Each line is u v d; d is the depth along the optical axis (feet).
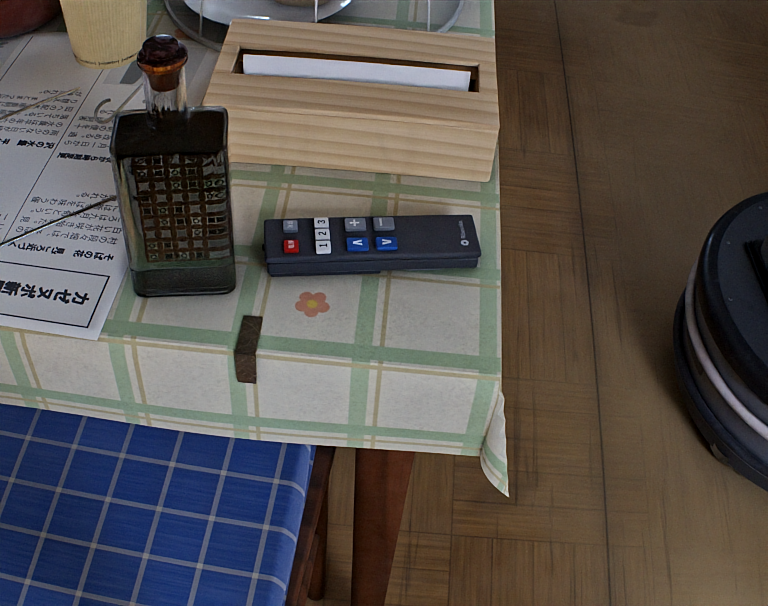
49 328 2.368
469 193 2.812
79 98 3.018
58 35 3.273
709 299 4.801
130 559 2.810
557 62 7.658
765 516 4.912
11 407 3.144
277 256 2.482
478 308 2.513
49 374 2.496
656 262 6.164
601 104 7.306
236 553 2.858
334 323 2.447
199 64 3.174
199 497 2.979
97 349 2.398
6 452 3.022
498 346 2.432
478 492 4.935
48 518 2.875
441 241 2.558
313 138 2.755
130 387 2.501
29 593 2.695
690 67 7.814
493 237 2.695
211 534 2.894
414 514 4.825
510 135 6.941
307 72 2.813
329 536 4.709
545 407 5.328
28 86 3.056
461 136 2.722
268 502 2.987
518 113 7.132
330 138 2.752
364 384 2.422
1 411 3.129
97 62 3.106
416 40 2.959
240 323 2.426
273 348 2.380
